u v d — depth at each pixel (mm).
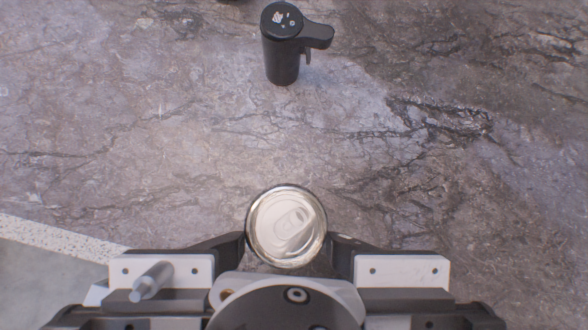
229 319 59
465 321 88
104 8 278
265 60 242
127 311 85
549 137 289
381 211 253
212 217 238
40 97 250
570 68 314
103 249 225
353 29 299
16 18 266
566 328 243
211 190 244
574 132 293
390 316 88
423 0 318
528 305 245
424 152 272
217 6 291
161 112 257
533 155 282
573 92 306
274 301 60
